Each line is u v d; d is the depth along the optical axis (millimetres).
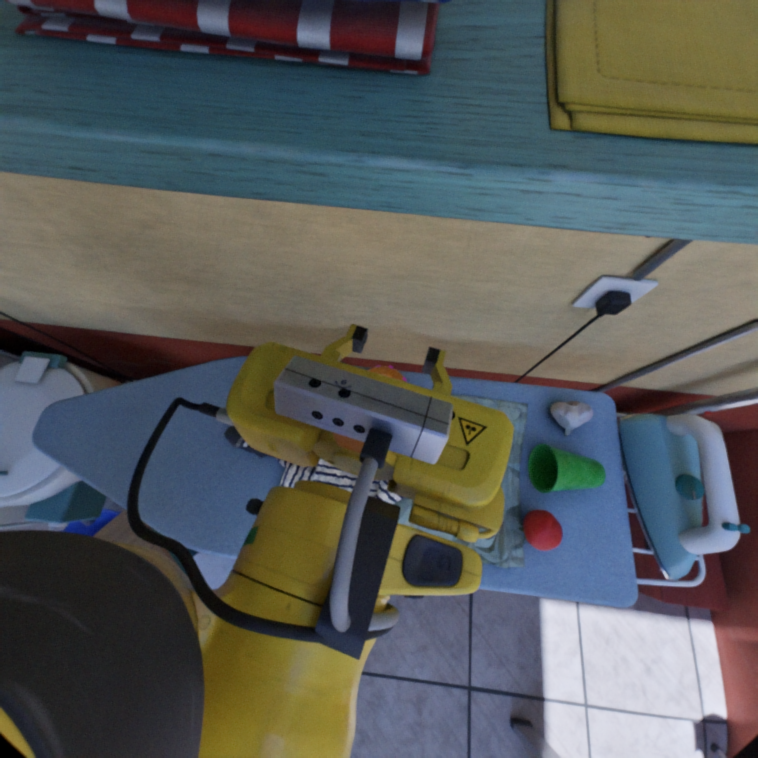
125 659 77
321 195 128
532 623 1304
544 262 509
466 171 112
